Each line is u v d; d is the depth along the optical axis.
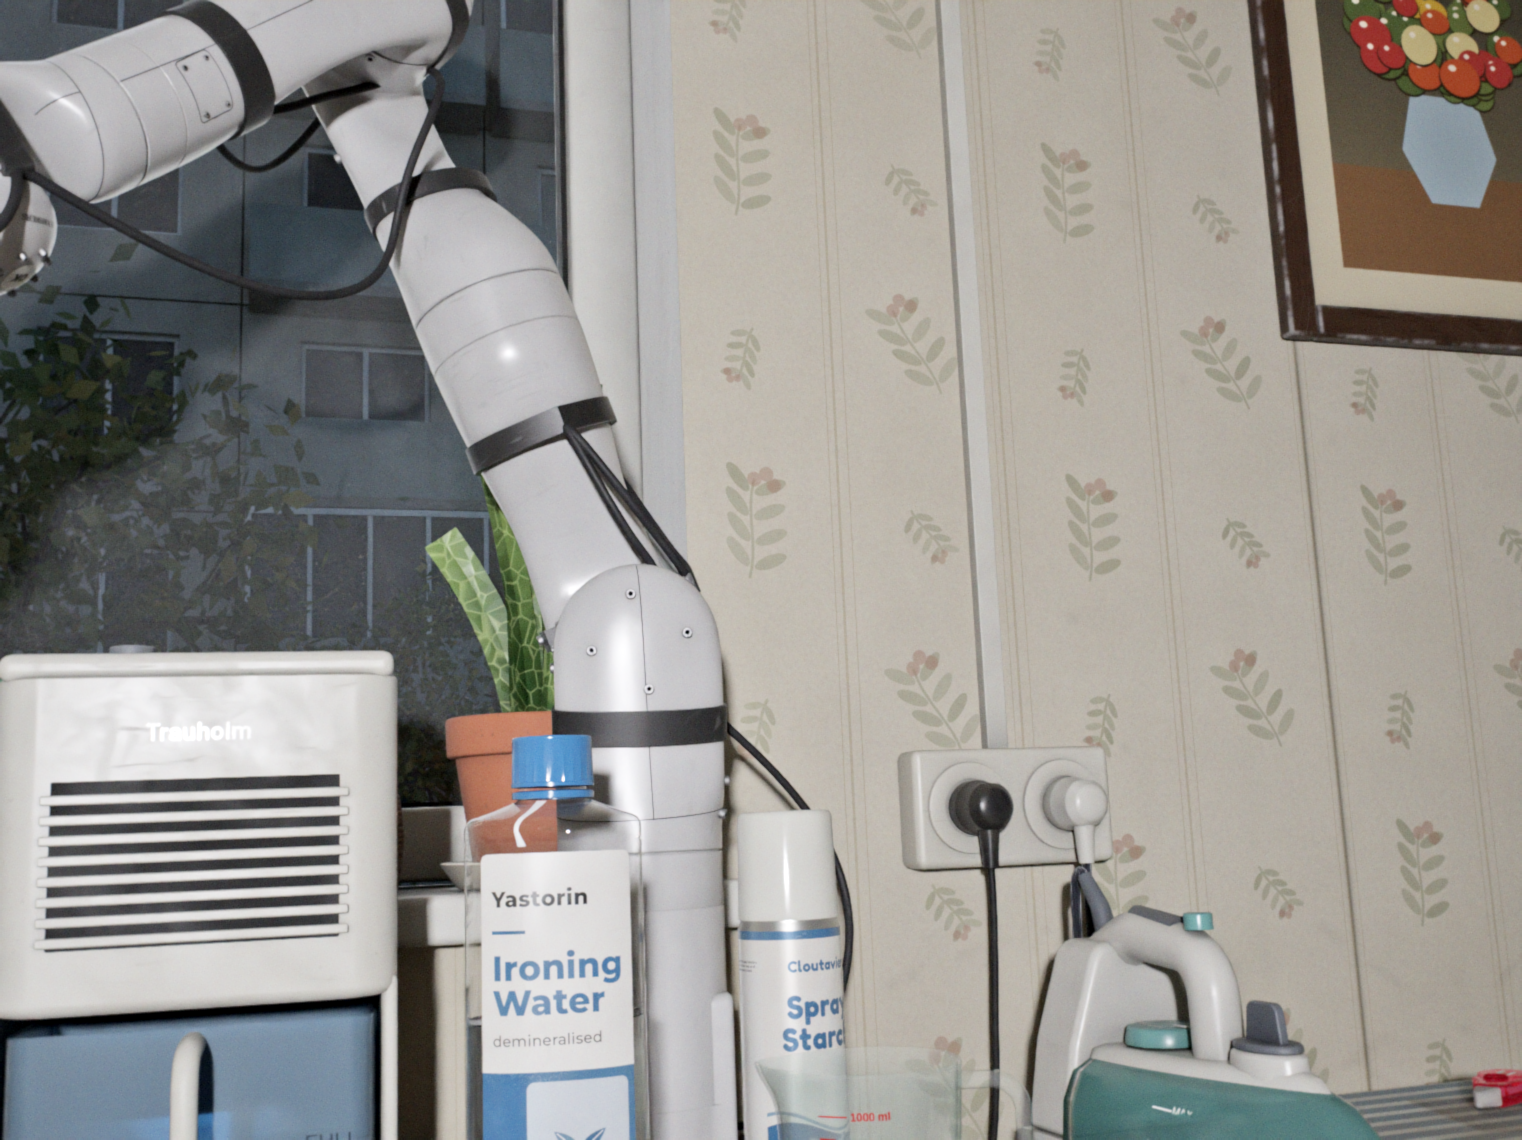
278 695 0.771
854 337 1.127
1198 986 0.838
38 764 0.738
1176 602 1.171
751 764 1.048
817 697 1.070
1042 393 1.167
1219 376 1.219
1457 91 1.333
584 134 1.221
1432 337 1.267
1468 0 1.355
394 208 0.903
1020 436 1.155
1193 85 1.260
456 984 0.965
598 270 1.205
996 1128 0.995
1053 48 1.225
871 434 1.118
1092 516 1.162
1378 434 1.256
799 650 1.072
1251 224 1.254
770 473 1.088
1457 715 1.232
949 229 1.166
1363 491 1.242
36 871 0.730
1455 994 1.186
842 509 1.100
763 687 1.060
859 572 1.096
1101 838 1.081
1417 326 1.264
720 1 1.141
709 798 0.842
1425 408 1.275
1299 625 1.201
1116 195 1.219
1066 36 1.230
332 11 0.849
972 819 1.018
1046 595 1.138
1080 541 1.155
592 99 1.228
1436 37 1.336
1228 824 1.152
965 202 1.163
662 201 1.142
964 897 1.078
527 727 0.968
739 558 1.070
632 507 0.884
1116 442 1.179
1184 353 1.212
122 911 0.736
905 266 1.150
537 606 1.047
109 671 0.755
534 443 0.880
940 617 1.109
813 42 1.159
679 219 1.101
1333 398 1.249
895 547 1.108
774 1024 0.734
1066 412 1.170
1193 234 1.235
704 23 1.134
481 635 1.038
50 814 0.735
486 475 0.912
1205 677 1.167
